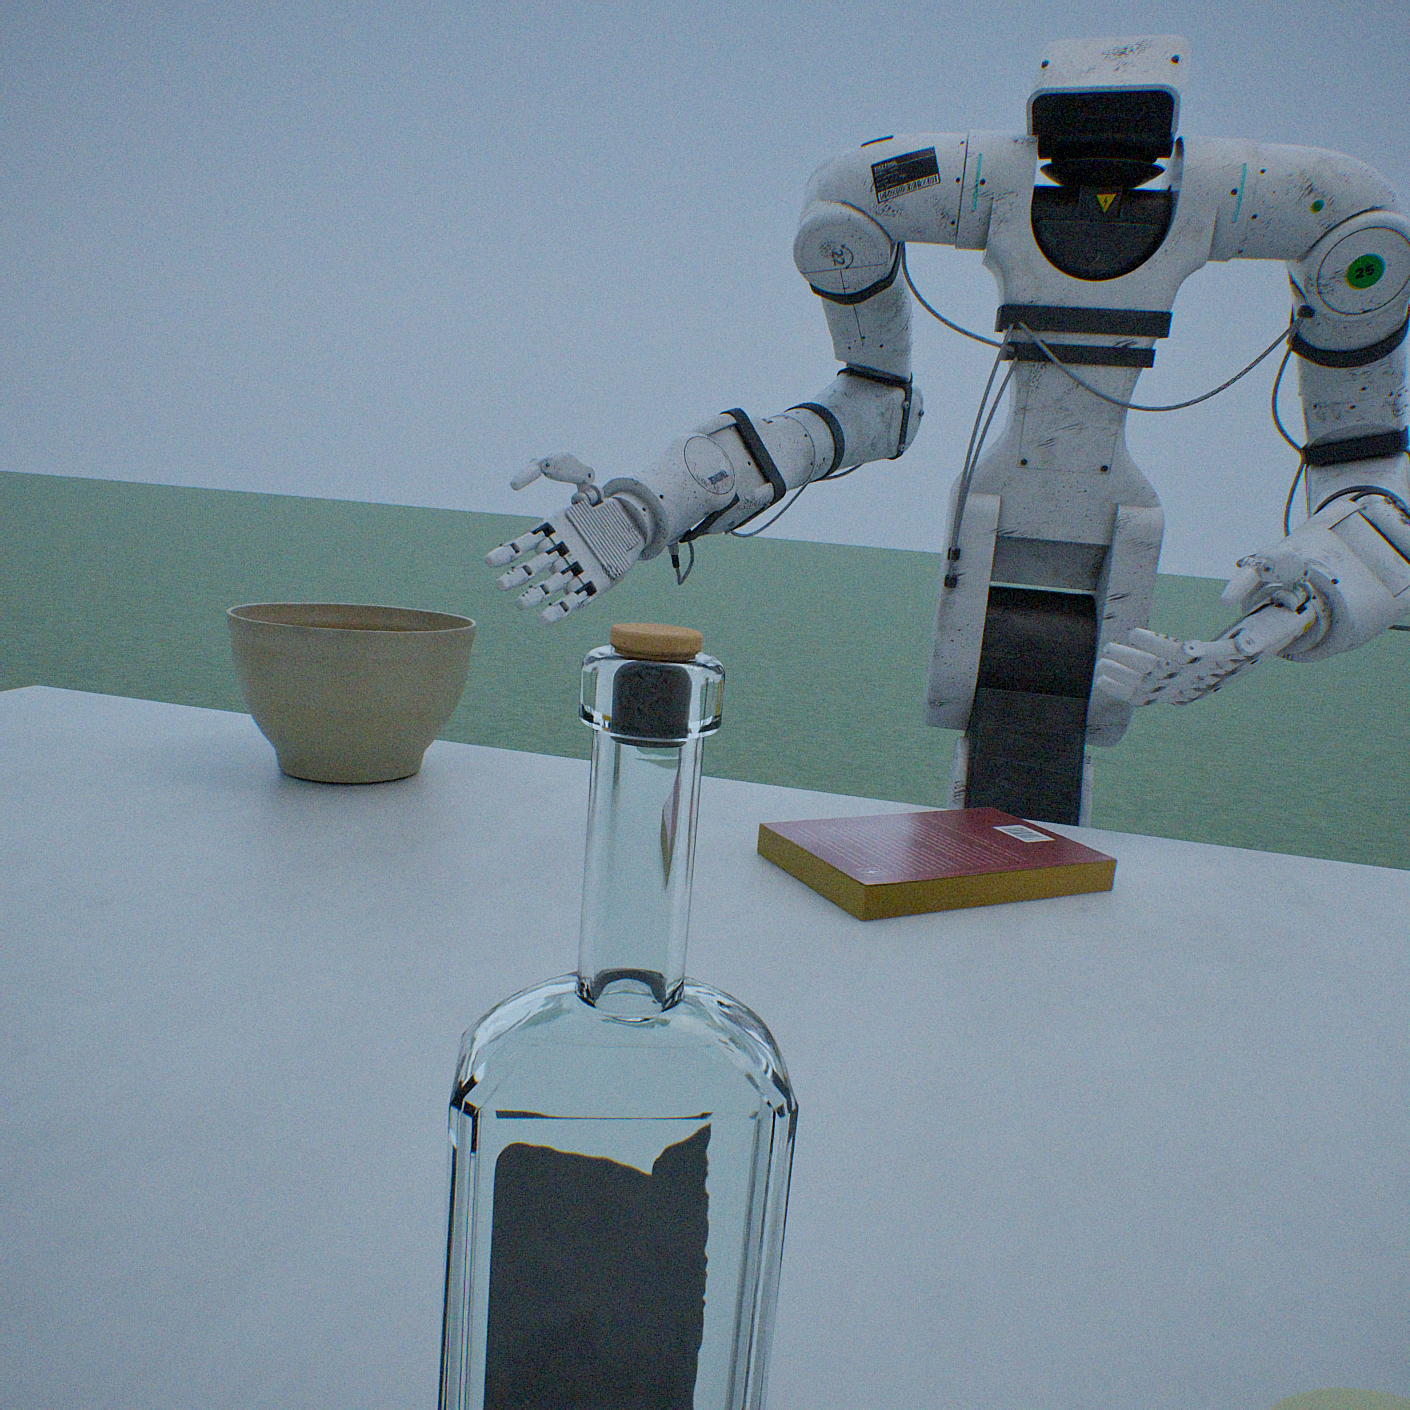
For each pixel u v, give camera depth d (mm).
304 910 493
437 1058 376
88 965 421
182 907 484
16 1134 312
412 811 656
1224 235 932
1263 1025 456
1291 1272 299
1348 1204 333
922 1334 265
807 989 456
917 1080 388
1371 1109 392
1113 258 952
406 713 683
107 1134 316
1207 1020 457
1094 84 885
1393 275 921
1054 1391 250
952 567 1026
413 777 731
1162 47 881
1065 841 641
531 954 467
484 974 444
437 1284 269
